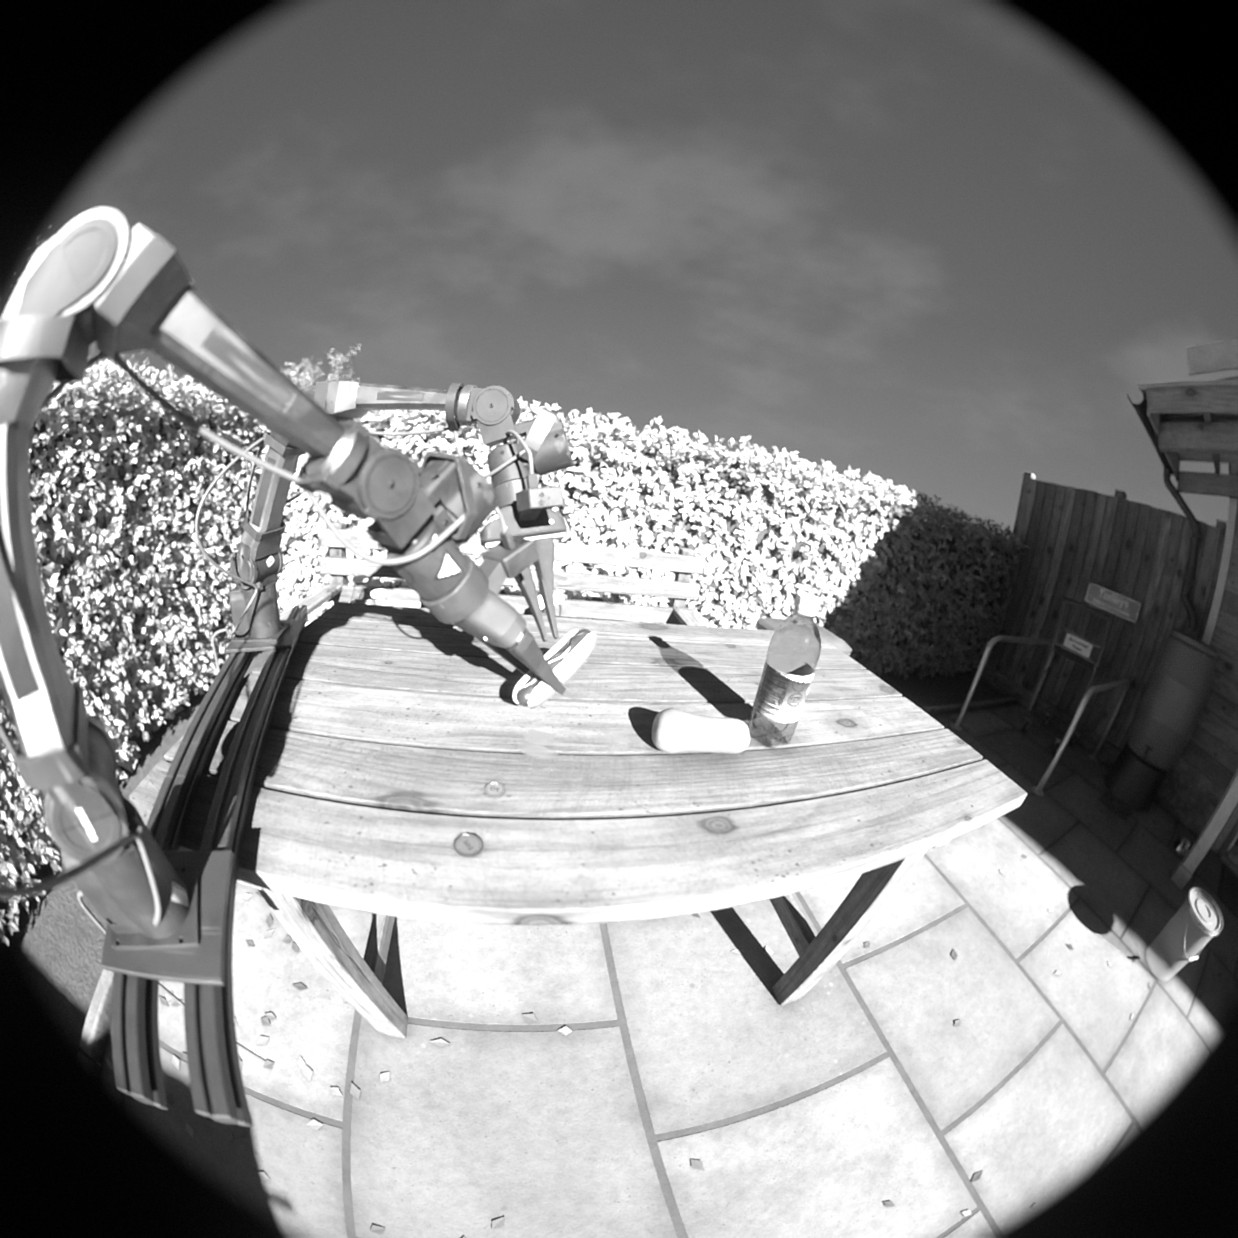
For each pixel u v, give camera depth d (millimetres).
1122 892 744
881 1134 324
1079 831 1176
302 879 245
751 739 589
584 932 899
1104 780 1537
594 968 801
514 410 491
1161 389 760
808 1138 363
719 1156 348
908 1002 666
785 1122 413
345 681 549
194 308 97
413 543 311
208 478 1211
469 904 281
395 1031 488
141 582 863
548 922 300
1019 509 2661
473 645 749
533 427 484
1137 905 639
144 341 83
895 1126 333
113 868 83
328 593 1177
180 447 959
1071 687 2126
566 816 407
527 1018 640
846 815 443
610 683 696
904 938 875
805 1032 637
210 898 159
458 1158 277
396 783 391
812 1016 678
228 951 145
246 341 138
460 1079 458
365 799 356
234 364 136
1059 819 1287
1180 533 1199
